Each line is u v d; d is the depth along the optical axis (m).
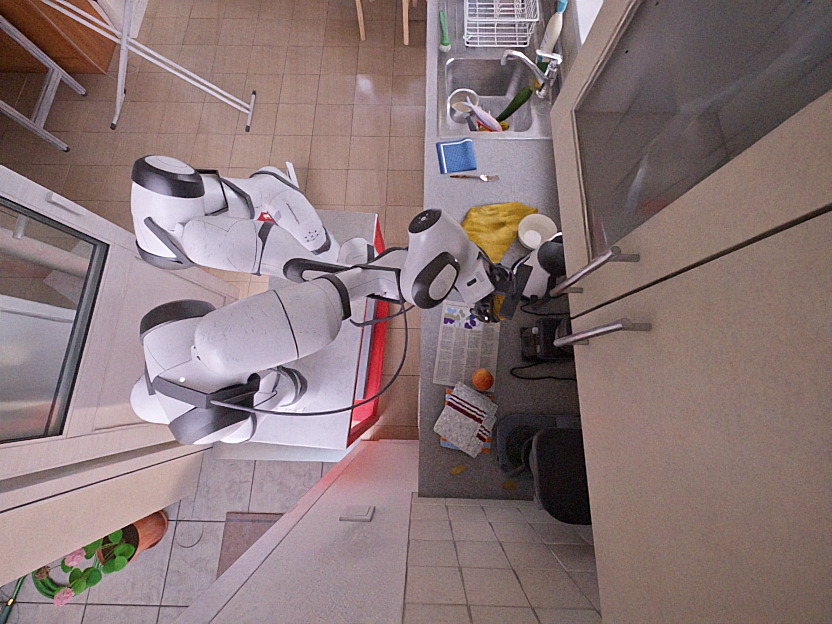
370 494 0.956
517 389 1.016
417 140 2.344
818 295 0.197
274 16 2.666
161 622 1.624
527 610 0.478
